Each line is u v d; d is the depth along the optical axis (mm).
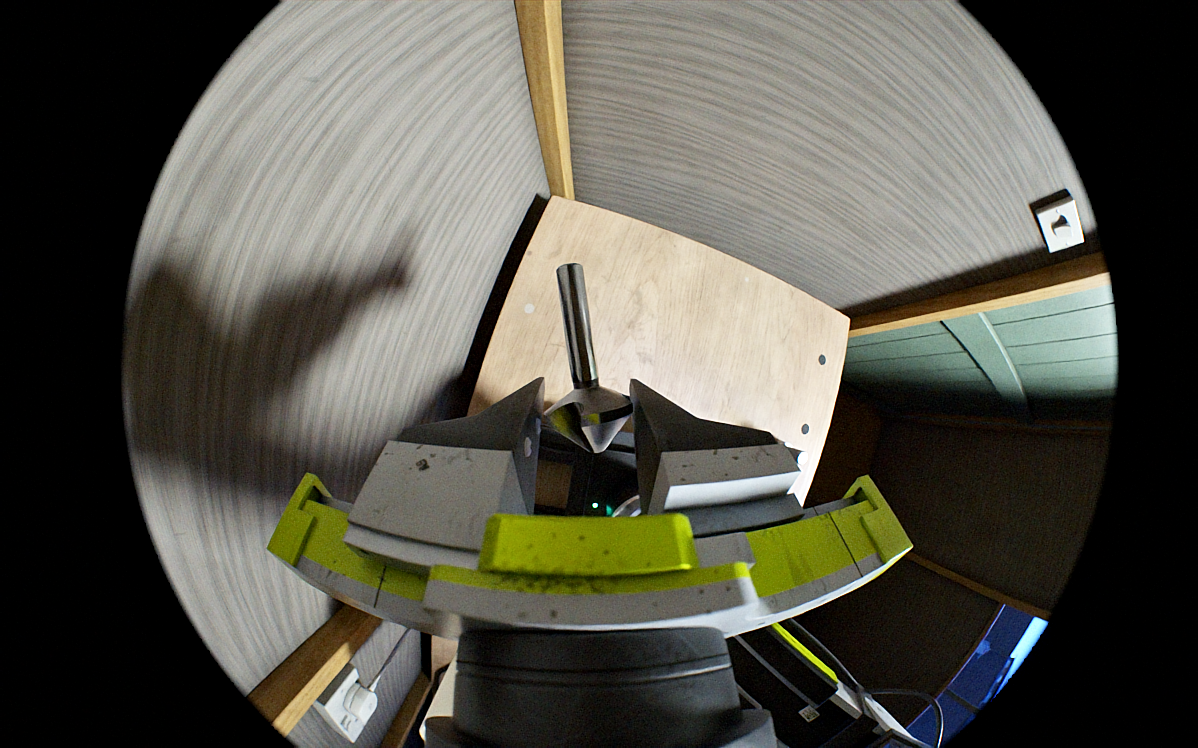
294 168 73
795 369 445
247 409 85
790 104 211
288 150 62
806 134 241
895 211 266
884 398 1111
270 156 52
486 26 132
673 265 436
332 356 164
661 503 74
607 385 421
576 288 124
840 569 54
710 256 442
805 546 61
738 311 441
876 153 206
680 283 436
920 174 186
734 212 452
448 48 120
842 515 68
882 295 460
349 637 137
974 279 248
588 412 113
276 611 70
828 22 92
